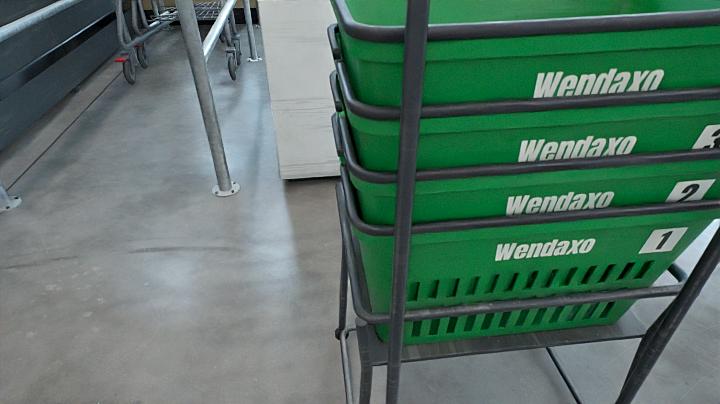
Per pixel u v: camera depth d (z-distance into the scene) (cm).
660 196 46.9
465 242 46.8
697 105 39.6
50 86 198.2
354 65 41.4
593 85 38.4
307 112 132.3
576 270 53.0
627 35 35.1
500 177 41.4
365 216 46.2
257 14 320.5
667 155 42.1
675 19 34.5
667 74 38.7
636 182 45.0
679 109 39.6
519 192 43.9
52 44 202.9
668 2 55.6
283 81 126.0
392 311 46.8
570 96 37.6
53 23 205.4
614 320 62.5
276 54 121.5
